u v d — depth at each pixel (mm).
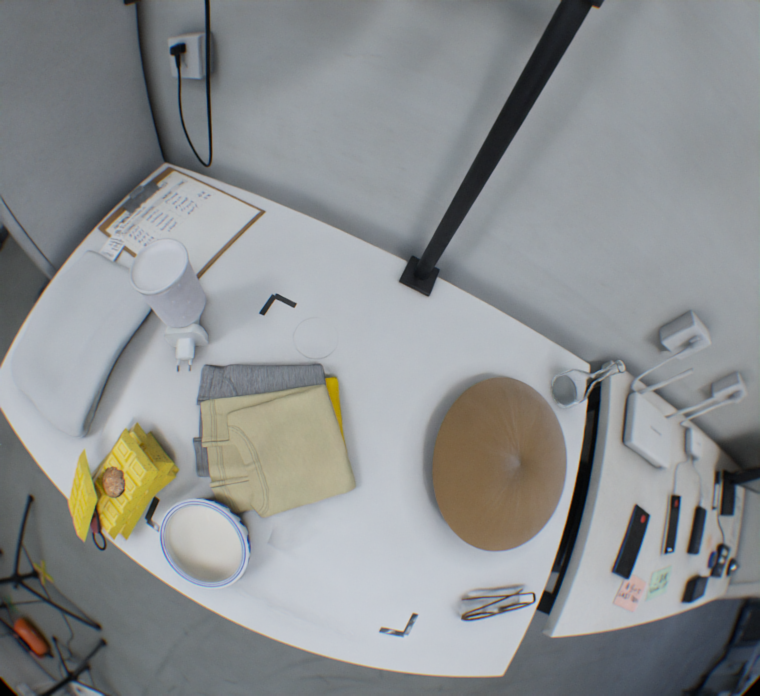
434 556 366
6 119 125
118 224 456
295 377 408
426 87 319
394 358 481
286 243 525
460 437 398
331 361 456
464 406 428
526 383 518
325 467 364
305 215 561
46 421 288
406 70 306
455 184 434
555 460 409
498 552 382
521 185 387
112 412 338
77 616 410
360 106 375
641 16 111
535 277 516
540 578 370
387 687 667
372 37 275
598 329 539
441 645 300
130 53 285
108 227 448
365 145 433
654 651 721
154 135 499
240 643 659
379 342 486
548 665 753
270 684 588
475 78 284
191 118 469
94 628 434
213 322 436
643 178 276
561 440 429
